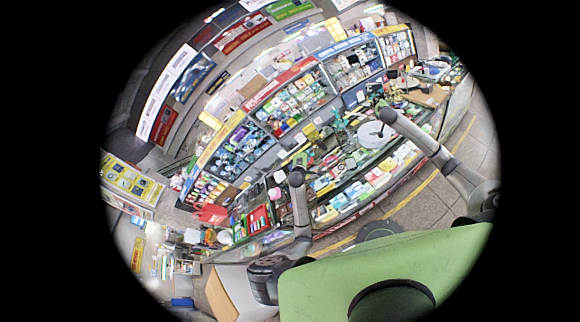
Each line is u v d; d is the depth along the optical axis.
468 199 0.101
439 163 0.259
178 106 4.942
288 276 0.111
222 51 3.855
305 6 2.683
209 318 0.991
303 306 0.077
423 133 0.274
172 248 3.211
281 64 1.267
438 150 0.254
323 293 0.080
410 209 0.917
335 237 1.234
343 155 0.615
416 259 0.057
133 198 1.070
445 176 0.250
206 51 3.452
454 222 0.094
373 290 0.060
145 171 4.201
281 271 0.160
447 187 0.732
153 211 1.432
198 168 1.680
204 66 4.059
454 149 0.776
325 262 0.109
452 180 0.191
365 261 0.084
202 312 1.240
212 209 0.907
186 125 6.051
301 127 1.856
